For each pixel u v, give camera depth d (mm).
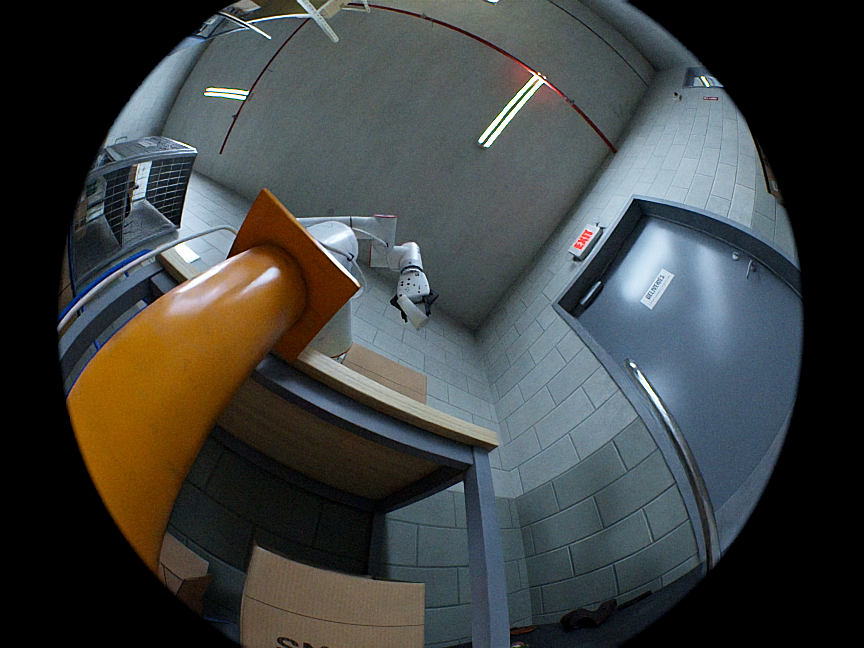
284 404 414
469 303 2647
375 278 2315
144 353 59
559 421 1167
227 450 520
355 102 1548
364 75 1376
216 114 1218
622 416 821
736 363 354
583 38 756
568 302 1681
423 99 1567
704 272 659
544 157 1817
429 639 244
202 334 107
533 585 553
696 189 607
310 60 1149
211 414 106
